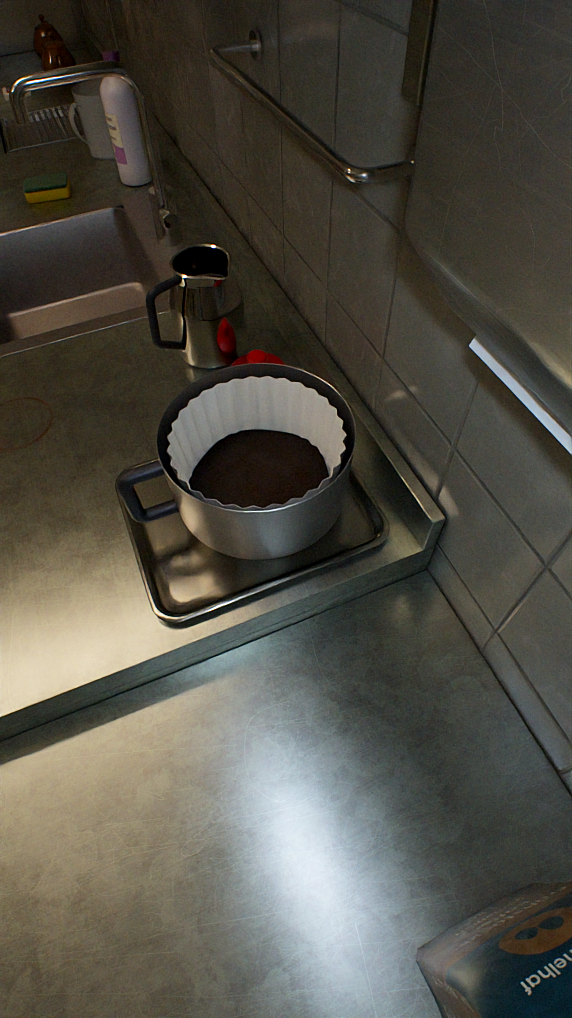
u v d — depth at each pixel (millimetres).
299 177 675
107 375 849
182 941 490
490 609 592
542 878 513
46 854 532
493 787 561
